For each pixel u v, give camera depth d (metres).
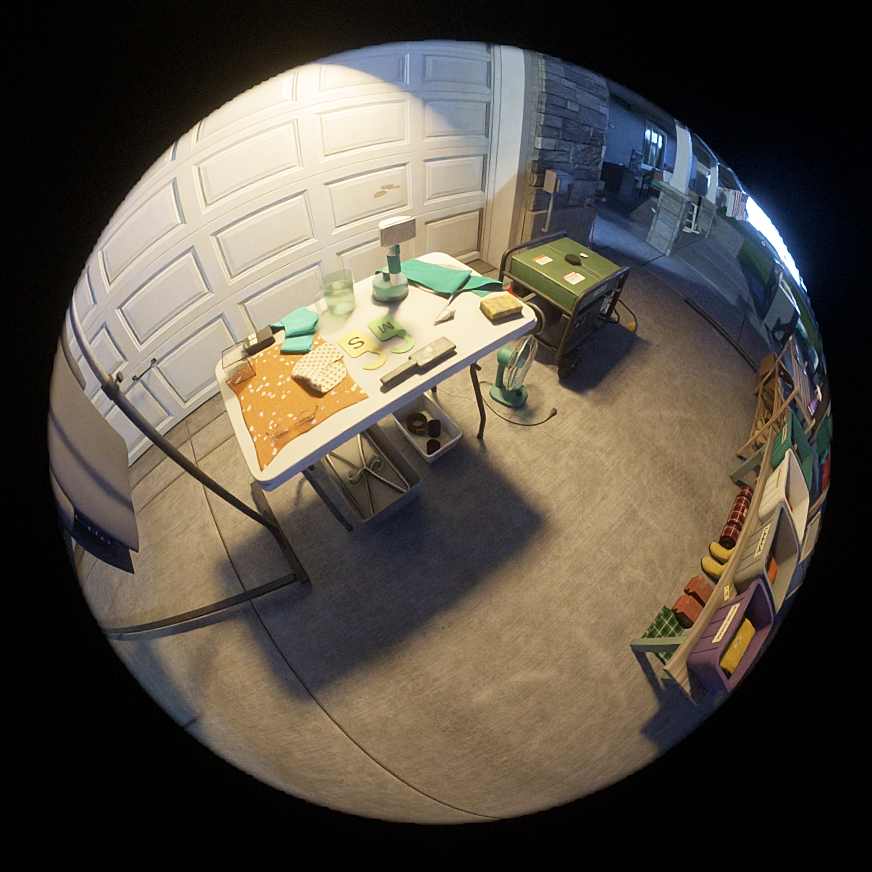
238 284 1.348
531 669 1.030
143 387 1.259
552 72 0.736
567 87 0.918
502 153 1.530
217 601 1.116
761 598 0.509
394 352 0.843
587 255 1.523
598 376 1.782
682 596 1.096
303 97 0.692
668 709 0.773
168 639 0.939
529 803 0.527
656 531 1.306
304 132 0.909
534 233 1.969
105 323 0.816
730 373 1.885
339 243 1.582
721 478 1.429
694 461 1.492
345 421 0.737
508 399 1.649
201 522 1.308
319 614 1.143
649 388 1.751
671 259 2.837
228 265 1.235
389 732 0.877
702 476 1.442
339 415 0.745
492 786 0.679
